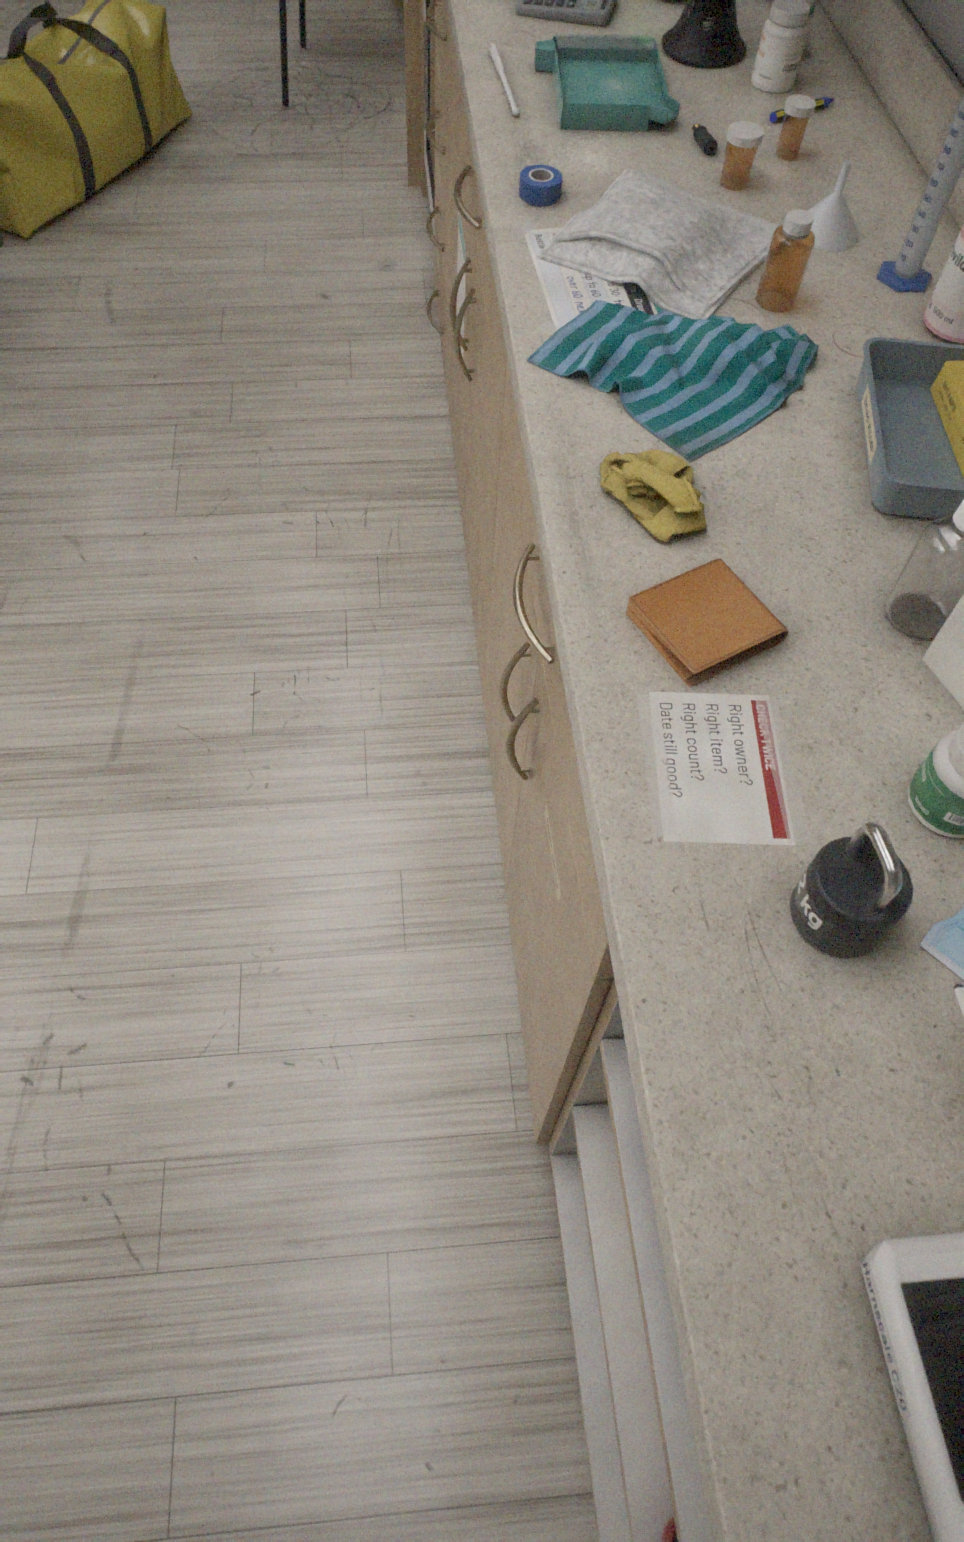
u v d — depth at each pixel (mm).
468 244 1702
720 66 1533
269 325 2657
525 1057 1549
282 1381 1396
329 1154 1557
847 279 1245
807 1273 651
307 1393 1389
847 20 1574
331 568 2204
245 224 2906
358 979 1708
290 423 2453
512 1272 1476
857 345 1175
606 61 1491
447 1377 1404
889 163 1397
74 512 2273
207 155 3101
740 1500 587
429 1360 1414
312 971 1713
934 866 812
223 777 1913
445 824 1872
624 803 835
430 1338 1429
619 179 1334
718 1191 676
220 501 2305
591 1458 1269
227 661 2060
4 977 1692
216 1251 1480
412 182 3028
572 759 996
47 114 2710
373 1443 1361
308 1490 1332
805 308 1211
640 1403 1077
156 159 3080
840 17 1596
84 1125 1569
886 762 864
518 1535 1313
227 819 1865
